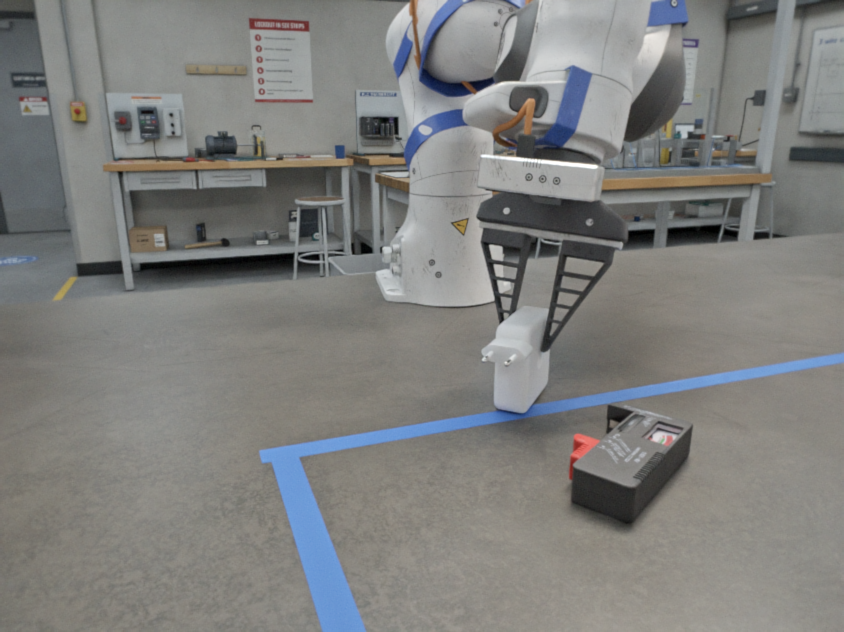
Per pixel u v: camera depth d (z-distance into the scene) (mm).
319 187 5395
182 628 302
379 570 340
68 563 347
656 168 2980
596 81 489
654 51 585
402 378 598
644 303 843
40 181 6763
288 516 387
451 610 312
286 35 4993
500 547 358
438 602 317
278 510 394
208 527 377
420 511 392
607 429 486
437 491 413
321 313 805
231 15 4831
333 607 314
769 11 5727
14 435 491
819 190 5528
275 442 478
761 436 484
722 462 447
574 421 510
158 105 4603
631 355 654
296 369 621
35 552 356
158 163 4236
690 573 337
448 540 365
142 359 649
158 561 348
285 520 384
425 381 590
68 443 478
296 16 4981
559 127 486
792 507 394
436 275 828
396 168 4824
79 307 836
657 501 401
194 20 4760
